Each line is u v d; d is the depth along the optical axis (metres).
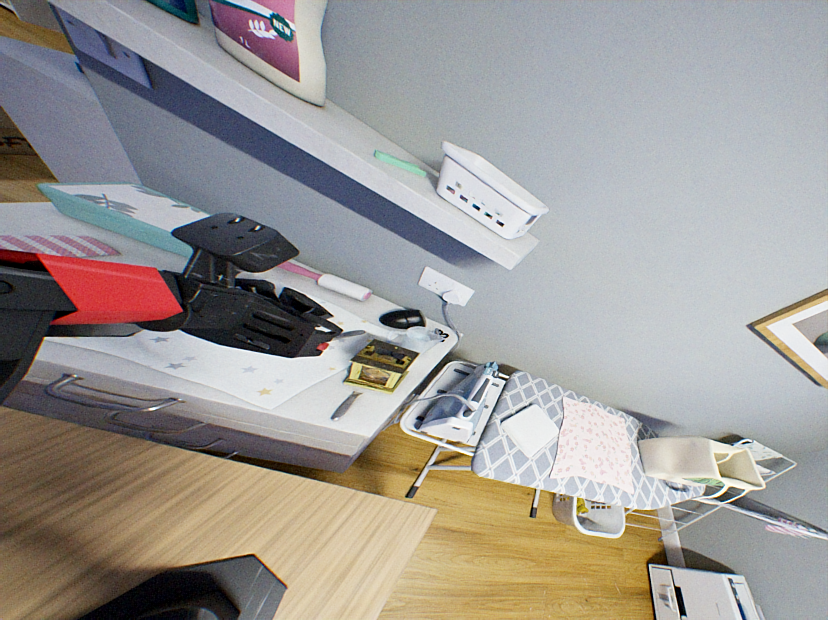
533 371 1.000
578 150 0.432
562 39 0.339
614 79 0.363
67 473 0.330
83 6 0.243
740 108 0.375
